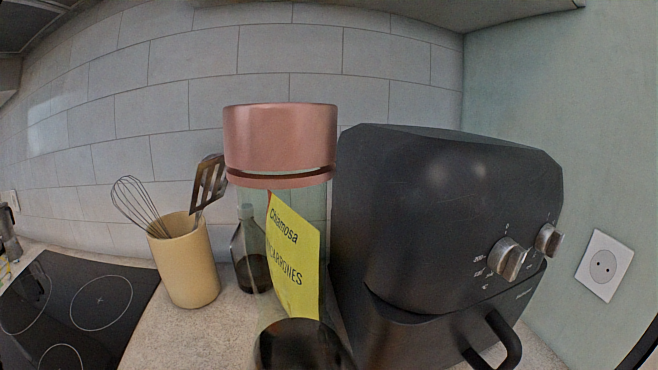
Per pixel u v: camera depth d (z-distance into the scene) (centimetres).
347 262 28.5
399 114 45.8
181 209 42.3
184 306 32.0
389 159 17.7
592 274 16.5
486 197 14.0
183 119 37.4
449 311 16.6
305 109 5.2
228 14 33.0
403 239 16.3
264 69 38.1
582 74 17.4
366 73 42.0
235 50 35.7
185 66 34.3
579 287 18.8
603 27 10.2
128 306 27.8
